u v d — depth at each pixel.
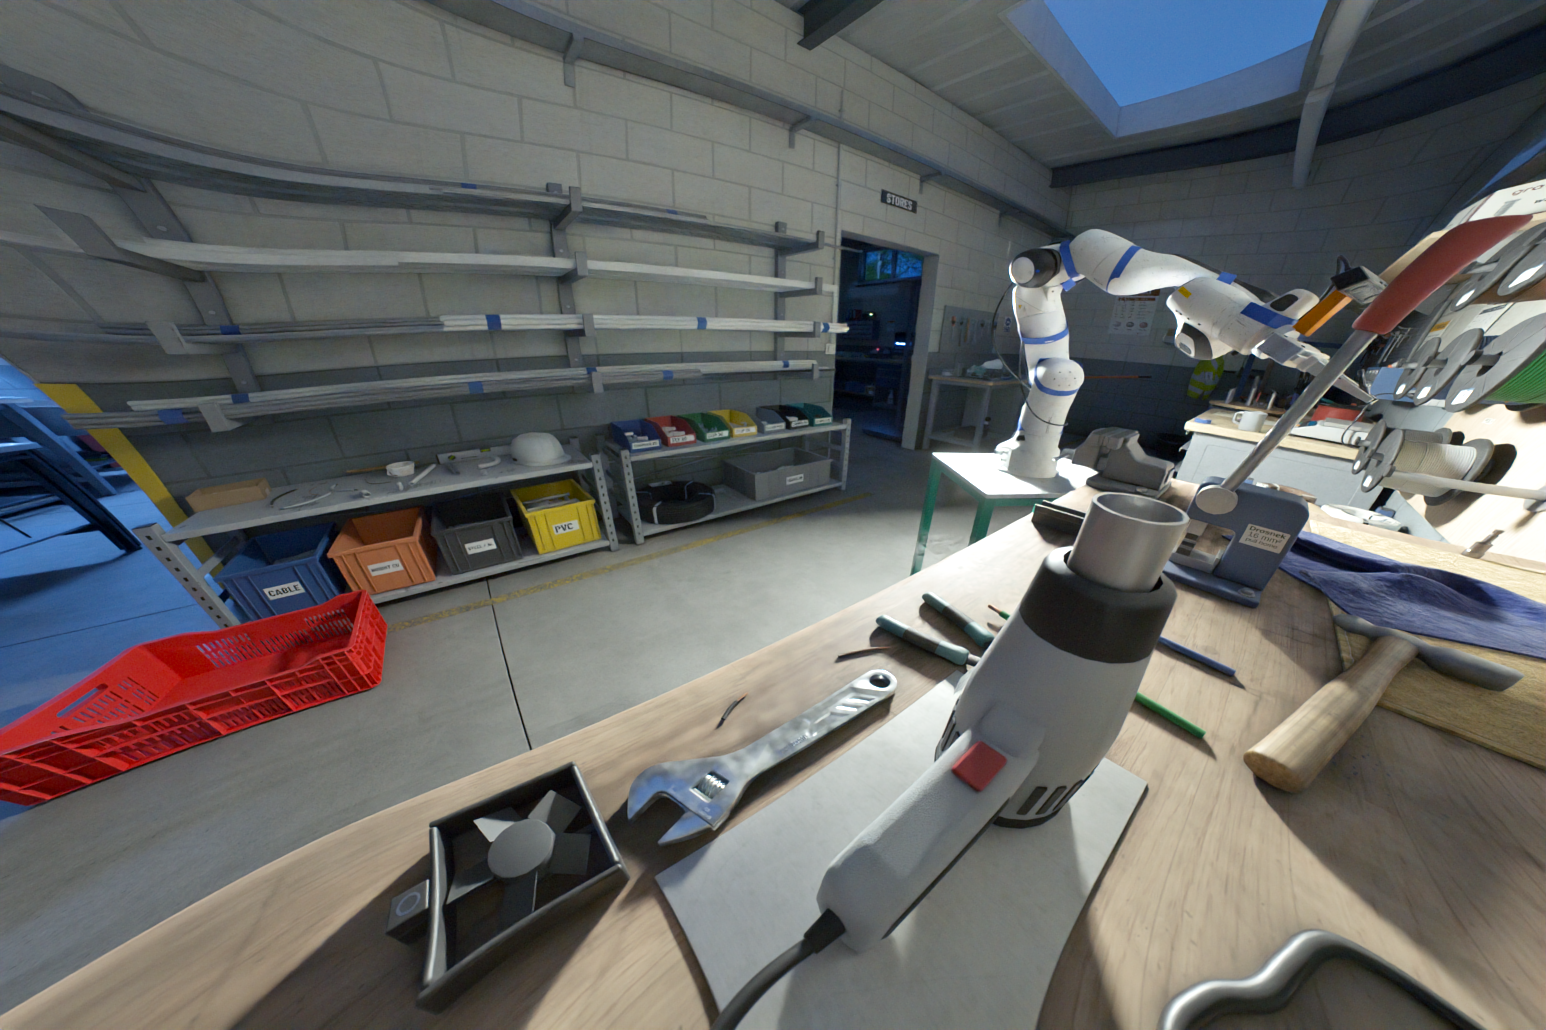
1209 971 0.149
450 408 1.748
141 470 1.178
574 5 1.372
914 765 0.253
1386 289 0.286
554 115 1.514
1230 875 0.178
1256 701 0.287
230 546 1.319
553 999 0.140
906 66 2.350
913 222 2.970
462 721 1.049
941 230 3.178
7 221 0.946
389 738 0.966
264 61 1.045
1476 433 0.865
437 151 1.349
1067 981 0.146
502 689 1.176
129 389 1.110
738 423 2.512
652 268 1.749
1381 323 0.290
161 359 1.127
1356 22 1.453
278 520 1.193
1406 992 0.151
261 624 1.148
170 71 0.985
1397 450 0.825
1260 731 0.260
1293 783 0.209
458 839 0.193
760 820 0.217
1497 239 0.248
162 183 1.021
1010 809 0.203
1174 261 0.683
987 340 4.126
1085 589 0.159
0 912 0.664
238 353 1.216
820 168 2.355
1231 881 0.176
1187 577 0.456
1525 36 2.002
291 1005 0.141
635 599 1.663
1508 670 0.275
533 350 1.867
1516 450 0.730
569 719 1.092
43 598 1.429
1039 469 1.106
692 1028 0.134
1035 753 0.179
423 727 1.014
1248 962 0.152
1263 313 0.522
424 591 1.564
